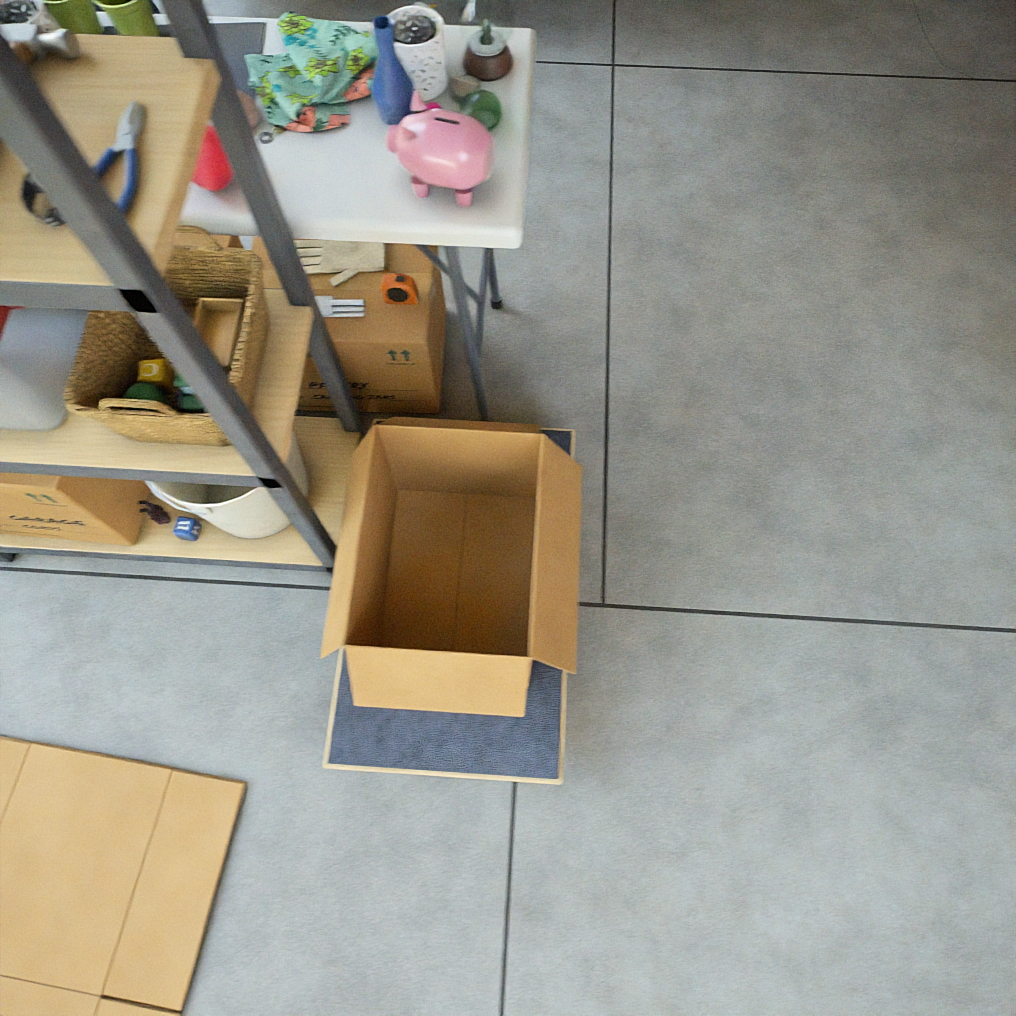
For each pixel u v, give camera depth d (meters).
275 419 1.245
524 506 1.660
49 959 1.465
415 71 1.237
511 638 1.554
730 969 1.464
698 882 1.519
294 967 1.470
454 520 1.649
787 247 2.093
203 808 1.562
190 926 1.484
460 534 1.637
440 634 1.558
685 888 1.516
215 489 1.704
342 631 1.266
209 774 1.601
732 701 1.648
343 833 1.557
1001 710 1.637
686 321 2.007
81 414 1.104
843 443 1.873
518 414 1.909
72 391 1.117
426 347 1.642
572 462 1.474
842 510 1.808
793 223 2.123
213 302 1.250
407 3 2.462
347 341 1.629
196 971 1.469
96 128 0.853
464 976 1.463
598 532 1.792
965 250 2.085
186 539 1.659
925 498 1.818
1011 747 1.609
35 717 1.646
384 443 1.468
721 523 1.798
